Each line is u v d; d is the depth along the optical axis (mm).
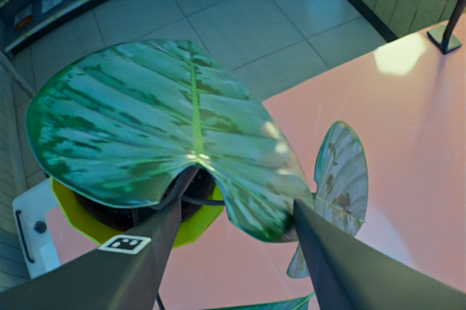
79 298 74
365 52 1655
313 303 450
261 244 485
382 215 488
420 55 592
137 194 128
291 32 1724
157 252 117
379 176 511
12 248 1122
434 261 456
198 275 473
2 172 1299
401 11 1432
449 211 482
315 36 1706
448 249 460
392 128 539
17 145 1563
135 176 133
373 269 93
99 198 123
